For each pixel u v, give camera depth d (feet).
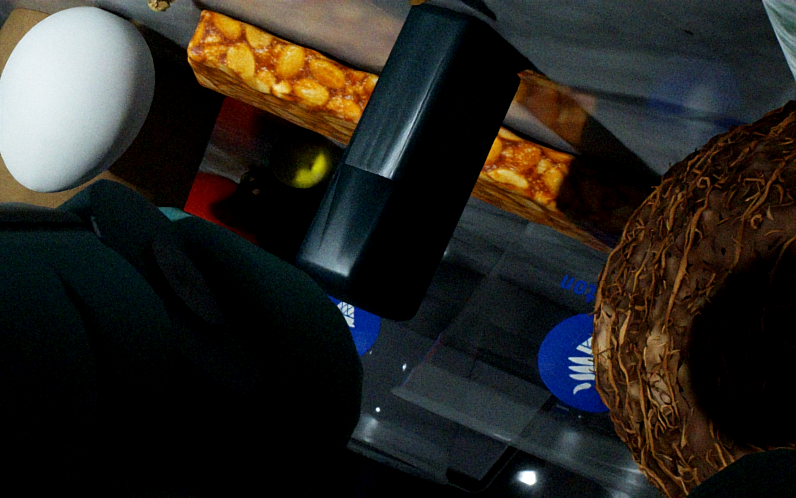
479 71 0.828
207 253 0.299
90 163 1.268
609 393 0.661
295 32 1.056
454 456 2.264
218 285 0.295
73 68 1.239
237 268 0.297
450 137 0.824
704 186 0.595
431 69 0.796
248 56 1.073
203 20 1.082
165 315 0.251
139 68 1.267
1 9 1.604
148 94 1.284
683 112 0.813
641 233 0.663
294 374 0.300
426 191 0.821
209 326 0.268
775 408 0.508
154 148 1.467
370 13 0.902
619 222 1.031
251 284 0.295
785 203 0.535
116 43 1.257
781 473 0.325
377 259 0.794
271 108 1.165
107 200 0.271
